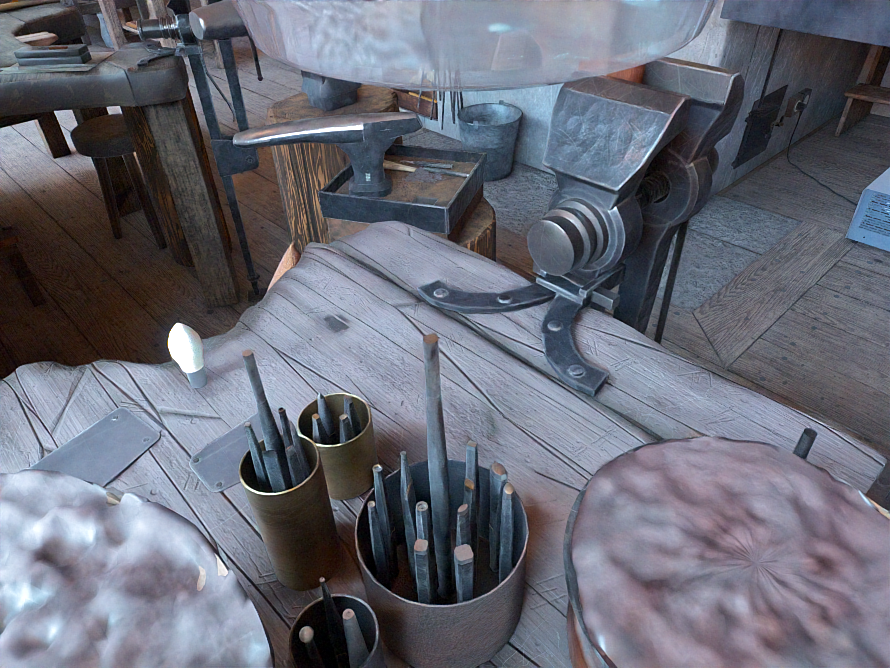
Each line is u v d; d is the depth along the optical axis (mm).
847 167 2876
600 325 574
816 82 2930
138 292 2260
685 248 2375
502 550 335
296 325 590
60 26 2225
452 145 3228
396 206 1206
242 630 220
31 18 2143
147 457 469
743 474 339
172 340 492
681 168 615
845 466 441
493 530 355
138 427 491
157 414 503
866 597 284
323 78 1523
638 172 525
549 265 562
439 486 305
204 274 2085
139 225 2658
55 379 540
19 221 2722
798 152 3019
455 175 1339
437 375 263
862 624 275
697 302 2108
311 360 549
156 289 2271
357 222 1266
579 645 318
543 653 347
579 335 563
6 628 220
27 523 259
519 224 2559
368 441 415
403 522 389
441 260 671
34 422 501
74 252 2498
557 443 466
